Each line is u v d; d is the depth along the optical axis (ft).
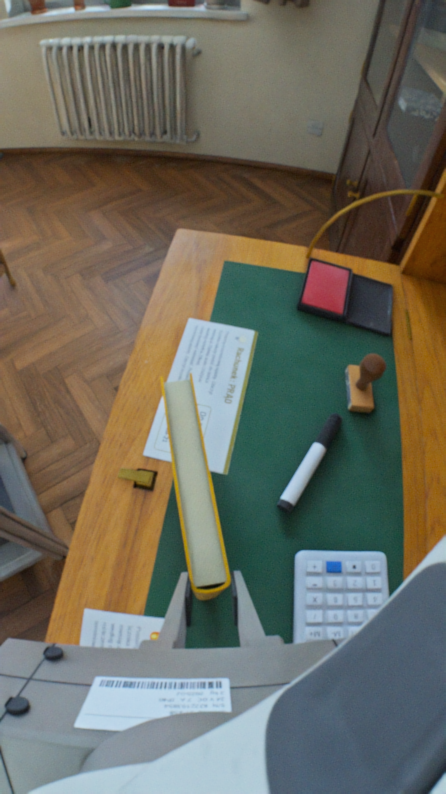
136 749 0.189
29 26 5.083
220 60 5.493
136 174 6.818
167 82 5.505
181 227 5.987
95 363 4.598
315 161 6.834
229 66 5.564
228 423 1.565
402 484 1.460
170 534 1.332
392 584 1.260
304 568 1.252
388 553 1.319
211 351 1.741
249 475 1.460
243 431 1.553
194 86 5.941
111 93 5.736
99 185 6.600
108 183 6.637
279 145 6.689
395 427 1.590
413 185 2.473
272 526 1.363
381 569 1.252
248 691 0.283
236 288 1.952
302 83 5.625
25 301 5.071
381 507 1.410
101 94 5.757
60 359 4.605
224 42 5.223
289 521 1.375
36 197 6.398
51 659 0.317
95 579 1.236
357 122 4.501
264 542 1.333
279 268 2.051
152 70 5.753
